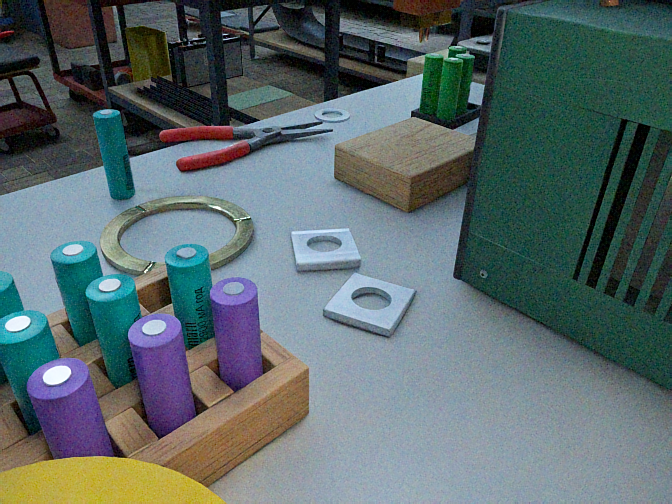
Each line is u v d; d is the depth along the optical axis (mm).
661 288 300
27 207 412
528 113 266
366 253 373
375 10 5619
